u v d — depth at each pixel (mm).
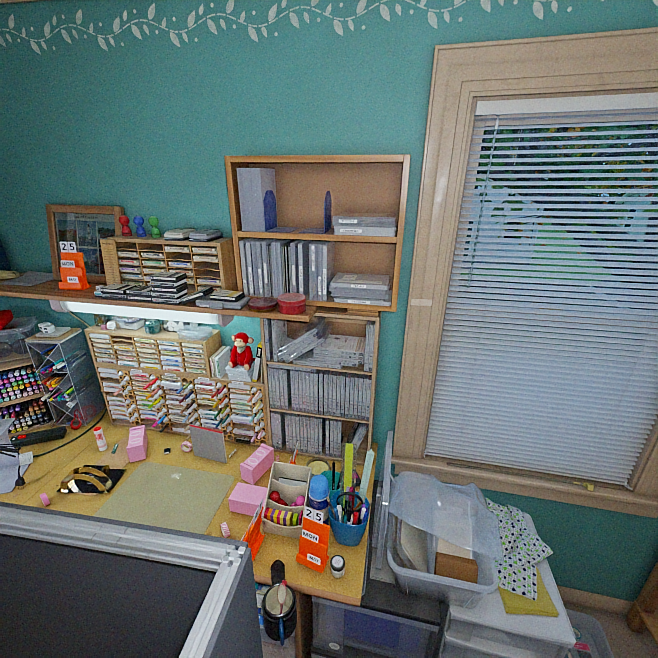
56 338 1512
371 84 1060
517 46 947
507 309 1249
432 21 976
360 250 1251
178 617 477
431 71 1019
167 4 1092
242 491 1257
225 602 344
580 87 958
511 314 1258
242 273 1231
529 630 1042
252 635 423
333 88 1084
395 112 1075
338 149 1147
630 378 1248
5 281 1449
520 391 1356
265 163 1178
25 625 562
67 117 1294
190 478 1385
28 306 1689
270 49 1080
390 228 1068
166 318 1259
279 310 1156
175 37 1122
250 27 1069
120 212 1373
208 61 1128
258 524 1124
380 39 1015
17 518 434
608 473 1411
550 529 1560
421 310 1281
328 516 1174
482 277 1227
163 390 1534
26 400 1597
